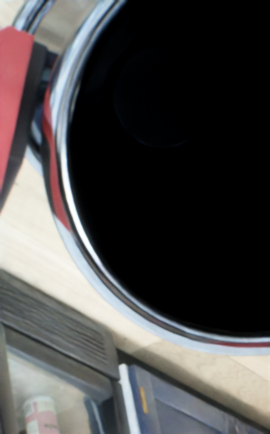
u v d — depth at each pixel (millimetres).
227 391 3080
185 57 177
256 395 3136
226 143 173
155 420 2595
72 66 115
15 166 114
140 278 128
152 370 2866
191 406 2781
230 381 3031
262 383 3077
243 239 149
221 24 157
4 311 2290
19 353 2298
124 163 165
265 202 154
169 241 146
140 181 163
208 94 180
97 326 2600
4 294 2314
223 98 177
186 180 170
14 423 2175
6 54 130
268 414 3261
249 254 145
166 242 145
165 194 163
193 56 178
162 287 130
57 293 2495
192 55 177
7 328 2286
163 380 2708
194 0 142
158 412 2637
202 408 2829
